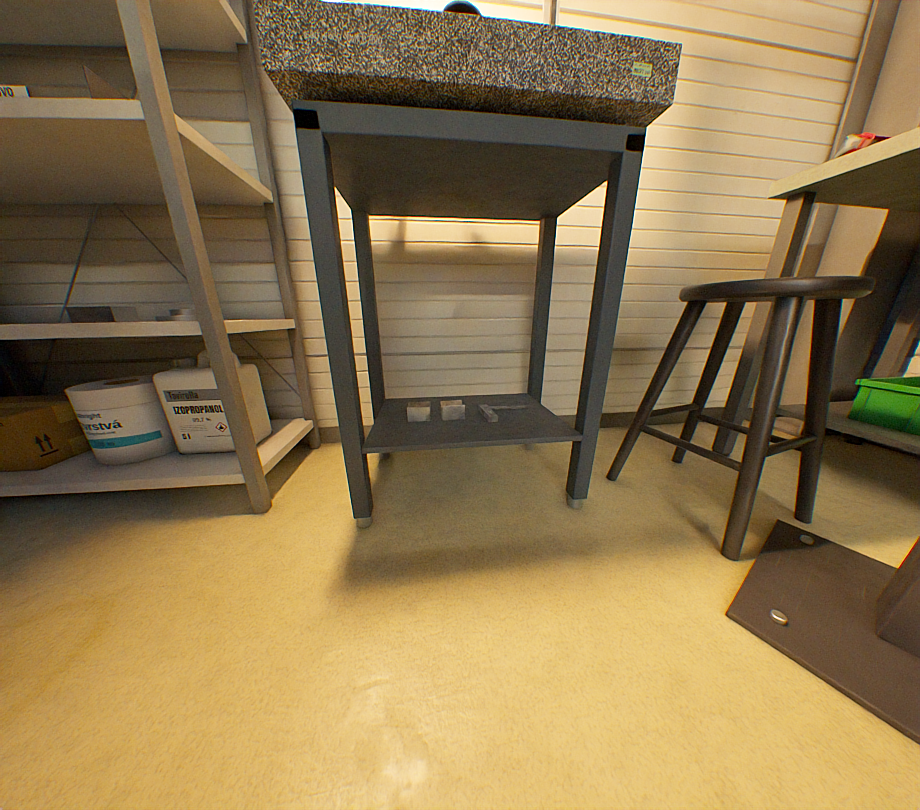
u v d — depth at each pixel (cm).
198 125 72.3
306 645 39.5
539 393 91.5
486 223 88.3
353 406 52.9
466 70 37.7
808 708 31.7
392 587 48.3
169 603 45.1
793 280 44.0
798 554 51.9
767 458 90.2
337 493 74.6
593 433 61.3
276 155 76.4
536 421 69.3
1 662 36.2
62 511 66.7
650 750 29.1
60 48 64.2
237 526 62.6
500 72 38.2
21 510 66.8
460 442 58.2
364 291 75.7
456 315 95.9
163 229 78.5
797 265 103.6
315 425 98.4
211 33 62.1
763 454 49.1
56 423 67.5
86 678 35.0
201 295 50.9
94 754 28.5
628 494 73.1
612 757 28.7
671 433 110.7
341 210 82.4
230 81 70.3
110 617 42.7
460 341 98.9
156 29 60.5
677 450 86.8
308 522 63.9
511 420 70.1
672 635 40.2
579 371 108.0
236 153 75.2
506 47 37.4
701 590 46.8
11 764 27.3
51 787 26.1
